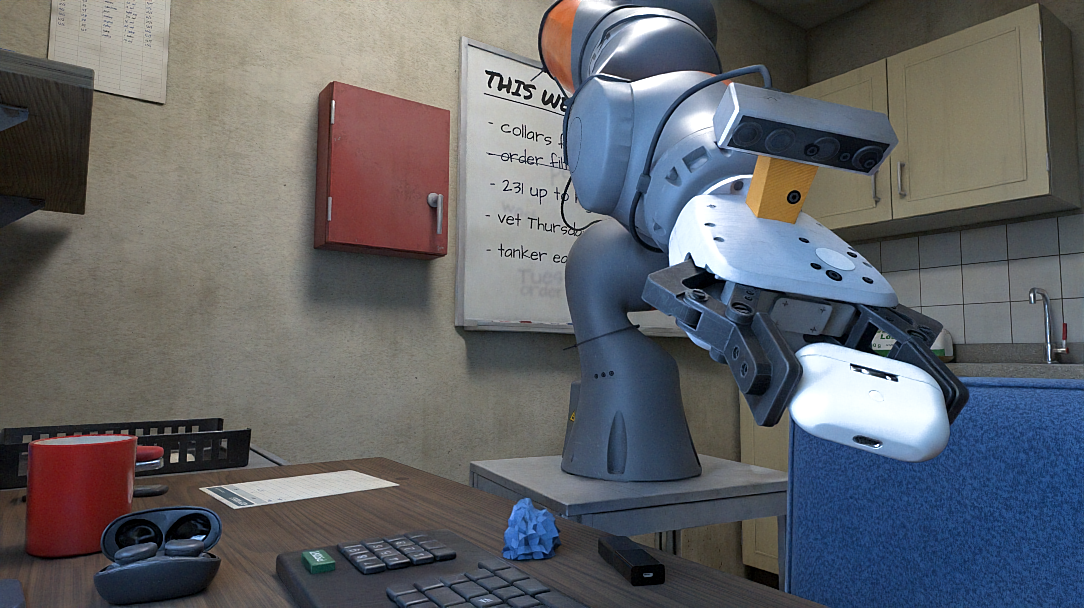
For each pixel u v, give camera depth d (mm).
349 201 1561
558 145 2079
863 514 706
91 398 1328
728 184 381
